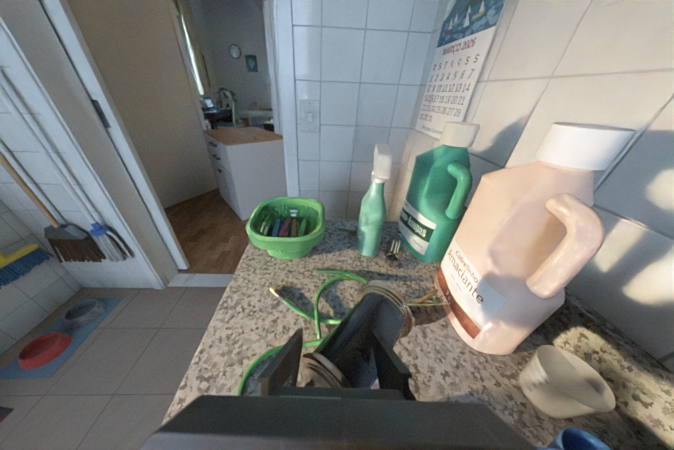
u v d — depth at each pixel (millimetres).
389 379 98
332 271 403
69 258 1144
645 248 233
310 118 826
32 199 952
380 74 762
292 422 55
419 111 778
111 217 1063
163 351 1062
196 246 1767
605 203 266
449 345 297
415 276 408
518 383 261
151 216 1273
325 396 74
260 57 5097
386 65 747
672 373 210
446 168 381
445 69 604
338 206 1068
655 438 210
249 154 1886
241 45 4965
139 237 1183
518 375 268
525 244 249
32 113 810
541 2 349
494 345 275
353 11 668
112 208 1035
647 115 233
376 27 690
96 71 888
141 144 1940
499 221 242
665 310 218
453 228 392
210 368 262
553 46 330
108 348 1065
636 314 238
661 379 207
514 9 400
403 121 851
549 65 335
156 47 1837
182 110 2155
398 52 728
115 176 1038
